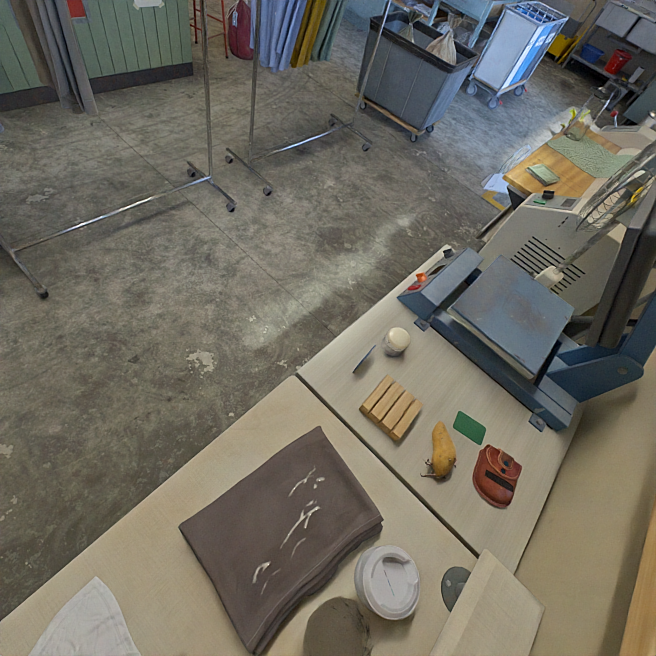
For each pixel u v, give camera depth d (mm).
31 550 1240
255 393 1714
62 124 2422
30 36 1280
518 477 801
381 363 920
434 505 760
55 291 1767
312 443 734
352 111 3415
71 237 1955
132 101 2732
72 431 1460
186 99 2906
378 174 2940
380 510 731
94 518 1325
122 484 1400
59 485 1355
